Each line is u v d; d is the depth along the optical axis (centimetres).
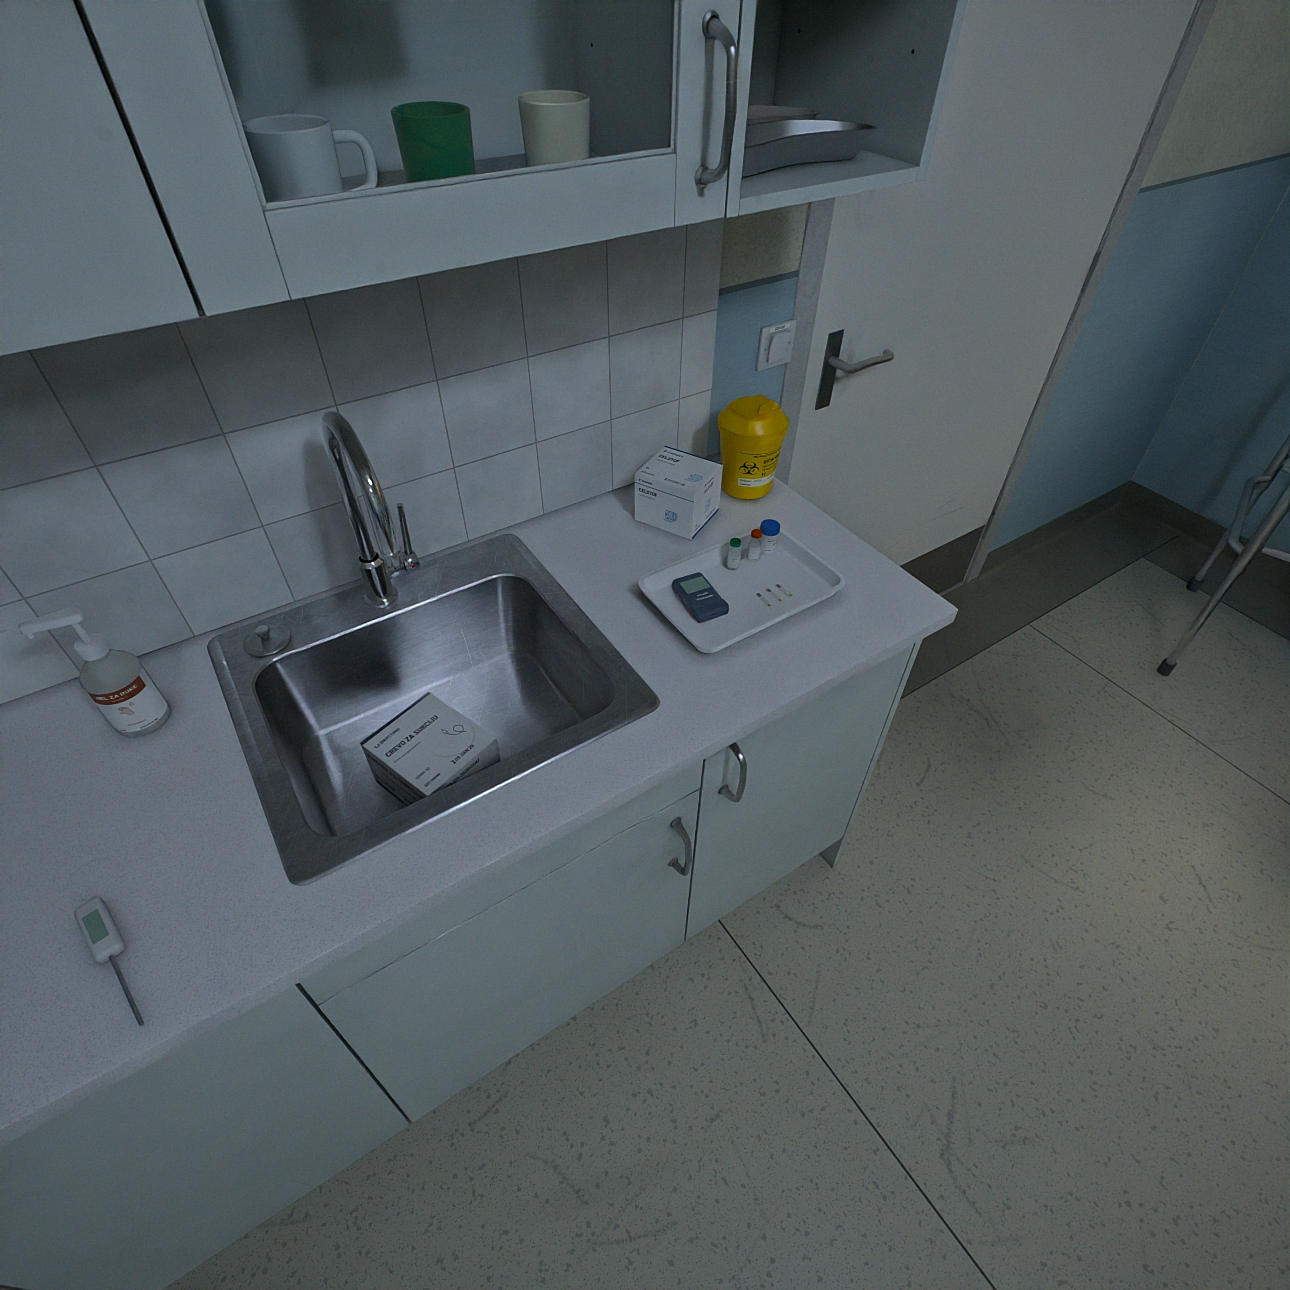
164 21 51.9
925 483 212.3
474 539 134.2
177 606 111.0
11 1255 89.8
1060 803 203.7
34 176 52.9
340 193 64.1
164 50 52.7
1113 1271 134.2
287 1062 98.6
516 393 121.4
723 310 135.5
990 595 264.1
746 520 139.9
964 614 256.8
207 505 104.8
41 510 93.8
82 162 53.8
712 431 152.3
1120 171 176.7
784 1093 153.1
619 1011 163.6
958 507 232.1
